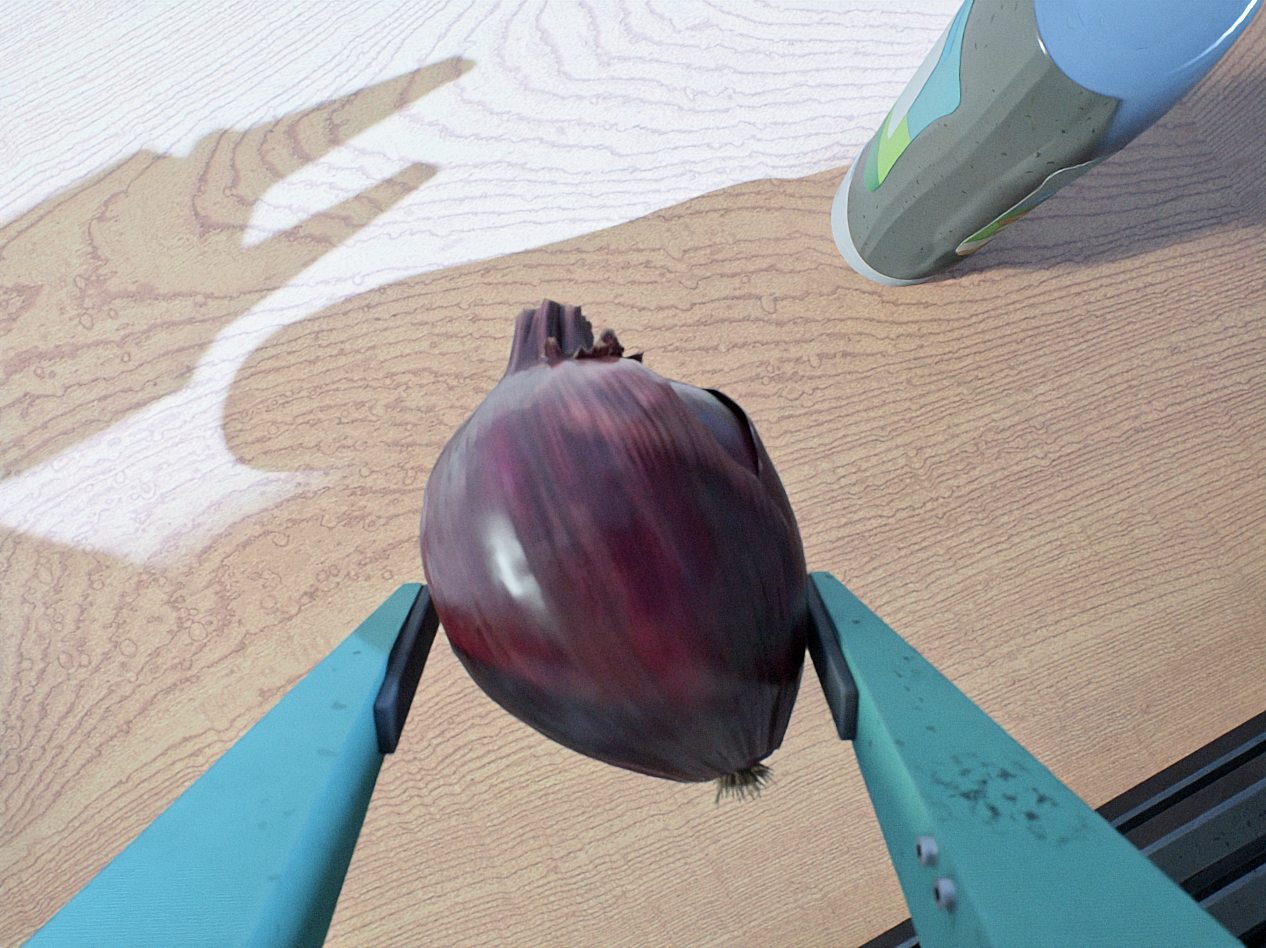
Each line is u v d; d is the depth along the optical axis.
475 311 0.357
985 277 0.359
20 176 0.357
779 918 0.351
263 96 0.359
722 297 0.358
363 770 0.109
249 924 0.078
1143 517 0.357
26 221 0.356
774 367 0.357
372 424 0.355
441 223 0.358
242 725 0.351
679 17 0.361
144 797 0.350
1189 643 0.356
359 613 0.353
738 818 0.352
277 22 0.360
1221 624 0.356
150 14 0.359
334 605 0.353
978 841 0.085
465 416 0.356
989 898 0.078
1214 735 0.355
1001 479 0.357
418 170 0.358
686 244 0.359
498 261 0.358
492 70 0.360
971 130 0.210
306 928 0.089
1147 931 0.075
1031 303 0.359
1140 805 0.339
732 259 0.359
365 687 0.114
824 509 0.356
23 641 0.351
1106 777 0.354
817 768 0.353
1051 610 0.356
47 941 0.076
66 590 0.352
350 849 0.104
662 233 0.359
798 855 0.352
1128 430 0.358
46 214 0.356
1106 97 0.183
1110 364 0.359
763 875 0.351
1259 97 0.363
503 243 0.358
